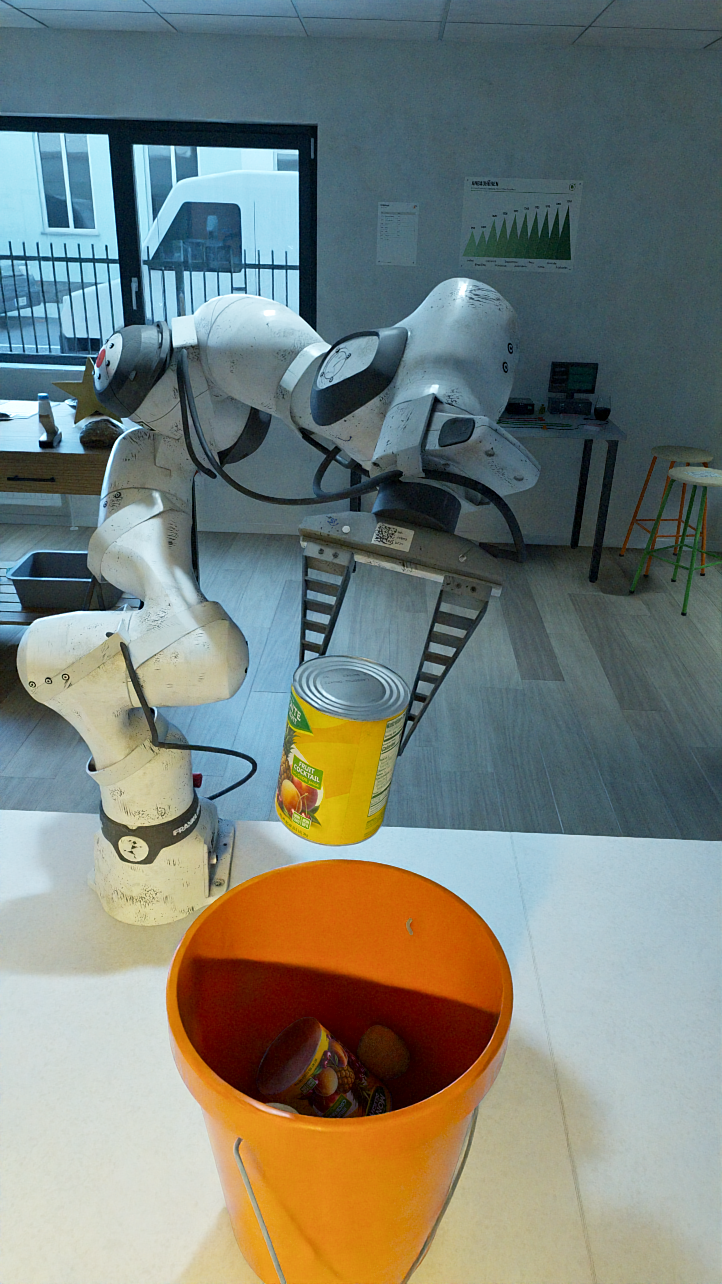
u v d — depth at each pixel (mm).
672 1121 863
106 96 4326
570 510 5163
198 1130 838
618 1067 917
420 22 3819
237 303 908
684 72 4212
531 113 4304
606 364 4802
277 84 4283
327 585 630
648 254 4559
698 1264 743
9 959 1024
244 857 1201
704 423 4923
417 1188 631
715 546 5219
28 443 3131
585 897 1150
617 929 1099
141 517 1005
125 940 1056
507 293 4661
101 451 3058
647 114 4291
